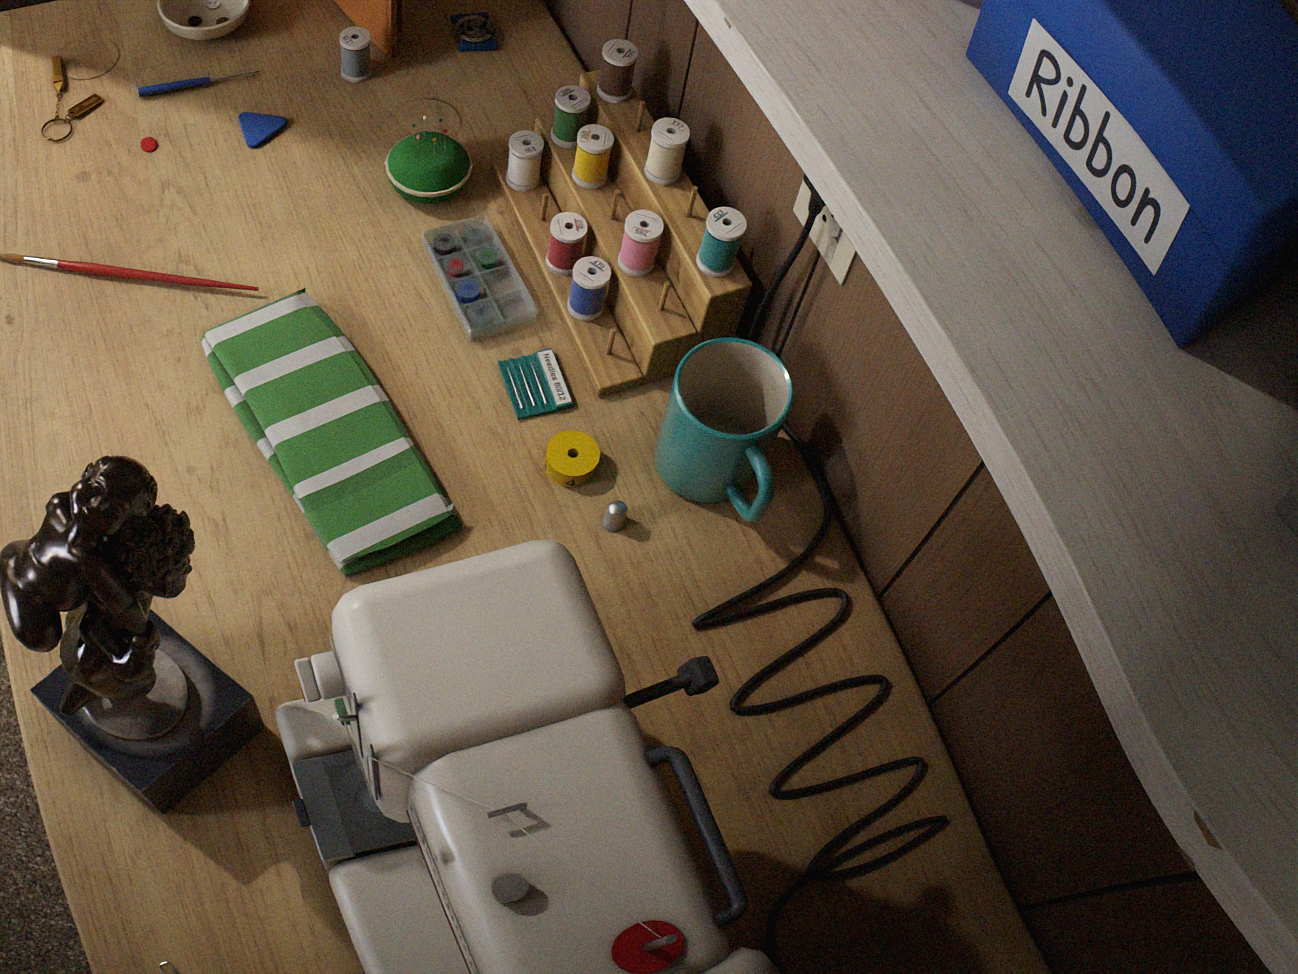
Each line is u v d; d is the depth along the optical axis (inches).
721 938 13.31
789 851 23.19
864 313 28.55
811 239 30.73
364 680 17.16
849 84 16.00
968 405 12.45
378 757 16.49
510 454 32.89
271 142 41.89
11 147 41.78
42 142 41.95
